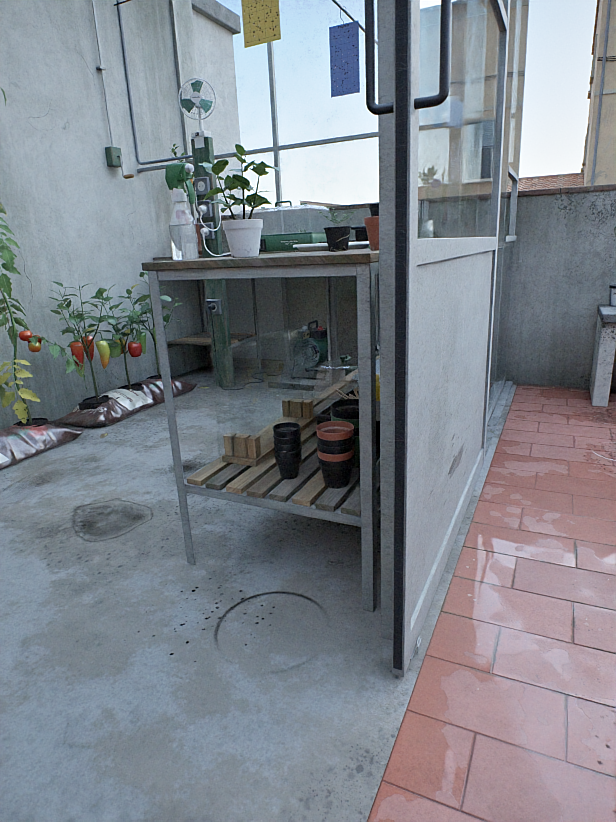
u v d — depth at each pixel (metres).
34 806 0.799
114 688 1.019
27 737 0.919
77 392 2.868
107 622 1.207
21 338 2.231
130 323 2.811
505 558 1.376
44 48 2.490
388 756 0.856
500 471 1.891
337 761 0.852
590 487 1.736
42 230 2.582
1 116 2.336
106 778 0.840
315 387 3.044
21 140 2.435
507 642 1.088
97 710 0.970
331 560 1.407
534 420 2.396
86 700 0.994
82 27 2.669
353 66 1.621
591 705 0.928
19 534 1.615
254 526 1.599
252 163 1.111
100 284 2.945
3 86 2.331
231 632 1.158
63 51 2.584
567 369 2.886
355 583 1.306
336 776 0.828
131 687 1.020
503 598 1.223
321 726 0.917
